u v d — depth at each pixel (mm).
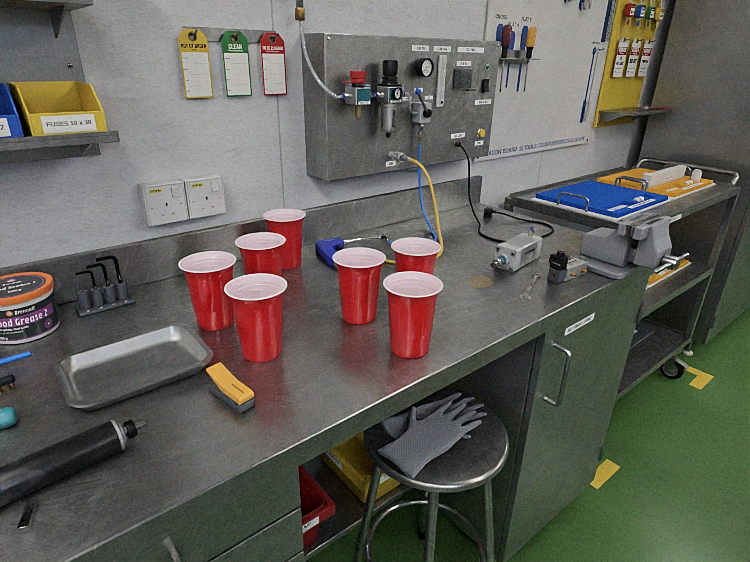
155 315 916
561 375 1130
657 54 2256
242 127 1138
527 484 1222
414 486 956
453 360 797
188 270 807
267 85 1131
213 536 611
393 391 721
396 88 1173
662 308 2445
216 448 611
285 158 1235
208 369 699
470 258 1202
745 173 2044
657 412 2043
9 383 696
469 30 1481
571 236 1364
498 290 1040
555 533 1514
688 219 2253
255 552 670
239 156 1157
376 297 891
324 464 1489
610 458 1803
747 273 2407
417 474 969
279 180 1245
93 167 974
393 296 755
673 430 1945
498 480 1230
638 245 1086
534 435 1147
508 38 1523
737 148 2043
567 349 1031
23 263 953
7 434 627
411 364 785
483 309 960
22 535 498
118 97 961
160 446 613
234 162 1154
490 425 1102
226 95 1091
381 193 1476
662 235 1077
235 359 789
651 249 1066
